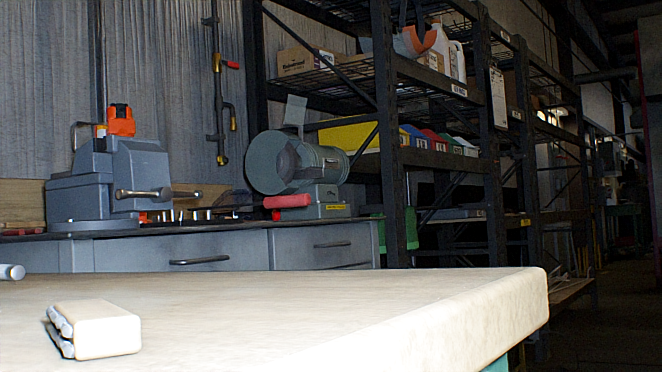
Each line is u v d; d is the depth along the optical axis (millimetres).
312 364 174
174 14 2527
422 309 251
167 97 2460
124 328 188
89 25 1926
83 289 447
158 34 2445
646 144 6278
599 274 8041
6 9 1901
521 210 4417
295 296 325
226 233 1413
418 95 2933
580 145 5169
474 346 281
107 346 185
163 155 1132
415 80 2357
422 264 3836
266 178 1763
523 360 3346
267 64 3033
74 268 1068
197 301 329
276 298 321
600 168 9777
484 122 3034
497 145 3136
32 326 267
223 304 309
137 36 2346
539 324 382
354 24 3196
